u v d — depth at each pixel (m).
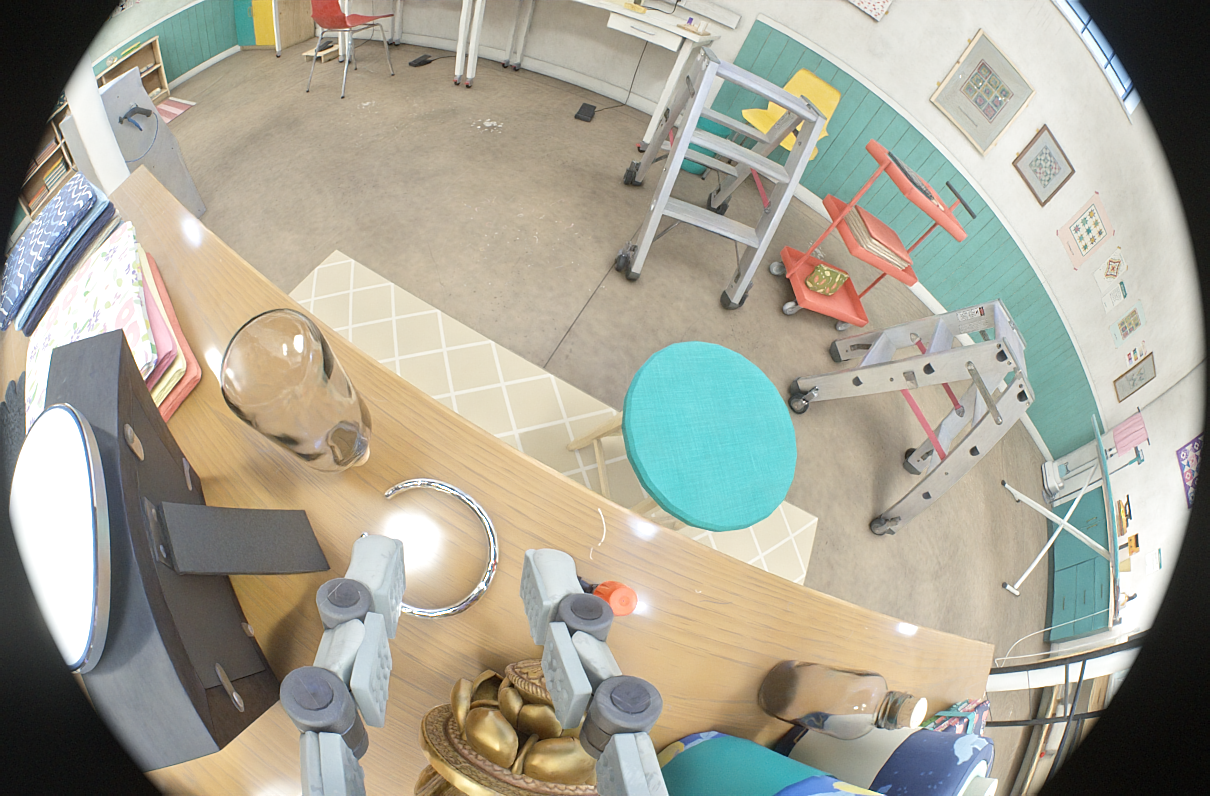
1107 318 1.028
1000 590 1.169
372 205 1.205
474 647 0.142
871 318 1.765
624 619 0.166
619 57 1.920
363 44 2.077
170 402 0.126
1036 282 1.441
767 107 1.812
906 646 0.186
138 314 0.100
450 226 1.246
